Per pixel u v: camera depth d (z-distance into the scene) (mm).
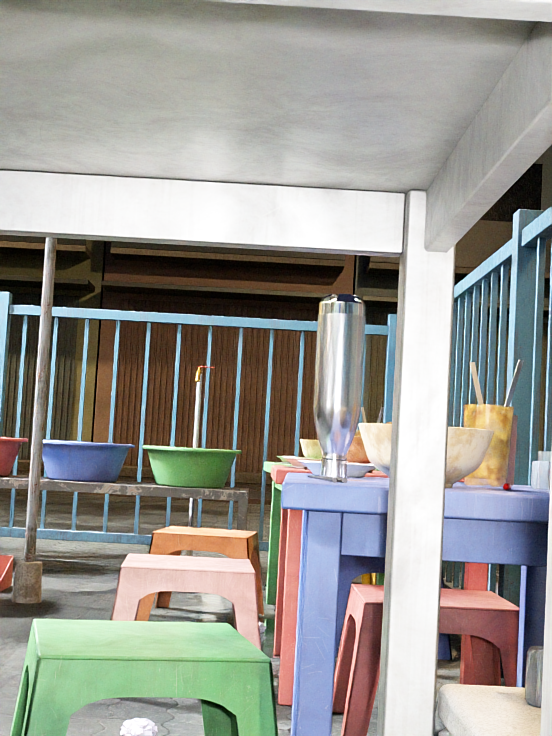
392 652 891
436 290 912
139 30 601
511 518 1283
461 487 1509
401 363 909
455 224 802
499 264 3029
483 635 1956
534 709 827
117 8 572
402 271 927
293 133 779
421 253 914
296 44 609
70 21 593
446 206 808
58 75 682
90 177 928
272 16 572
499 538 1317
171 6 566
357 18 568
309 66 643
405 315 911
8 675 2415
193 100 717
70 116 768
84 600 3626
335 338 1678
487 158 664
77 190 927
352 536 1320
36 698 1304
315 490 1288
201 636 1505
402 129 756
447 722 859
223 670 1357
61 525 6772
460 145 762
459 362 3660
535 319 2631
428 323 910
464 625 1958
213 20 581
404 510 899
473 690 885
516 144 595
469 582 2300
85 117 768
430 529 899
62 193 926
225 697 1352
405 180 893
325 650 1305
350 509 1286
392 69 640
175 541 3286
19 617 3206
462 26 571
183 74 668
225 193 929
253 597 2336
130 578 2324
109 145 837
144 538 4840
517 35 578
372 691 1934
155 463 4467
